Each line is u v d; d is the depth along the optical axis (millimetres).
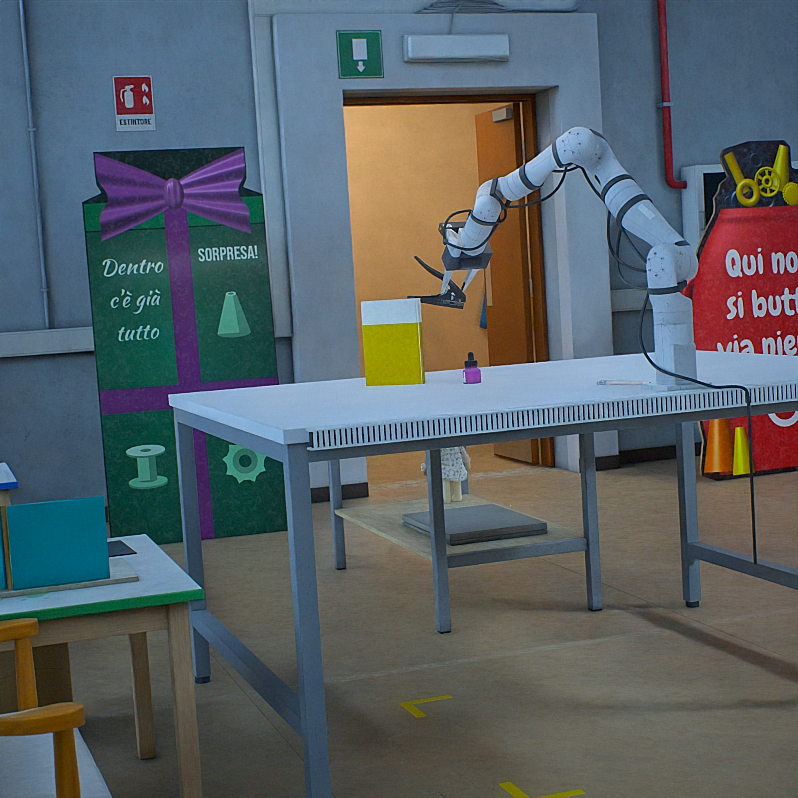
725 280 7585
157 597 2938
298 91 7495
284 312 7622
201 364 6751
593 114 8038
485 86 7824
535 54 7906
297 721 3188
